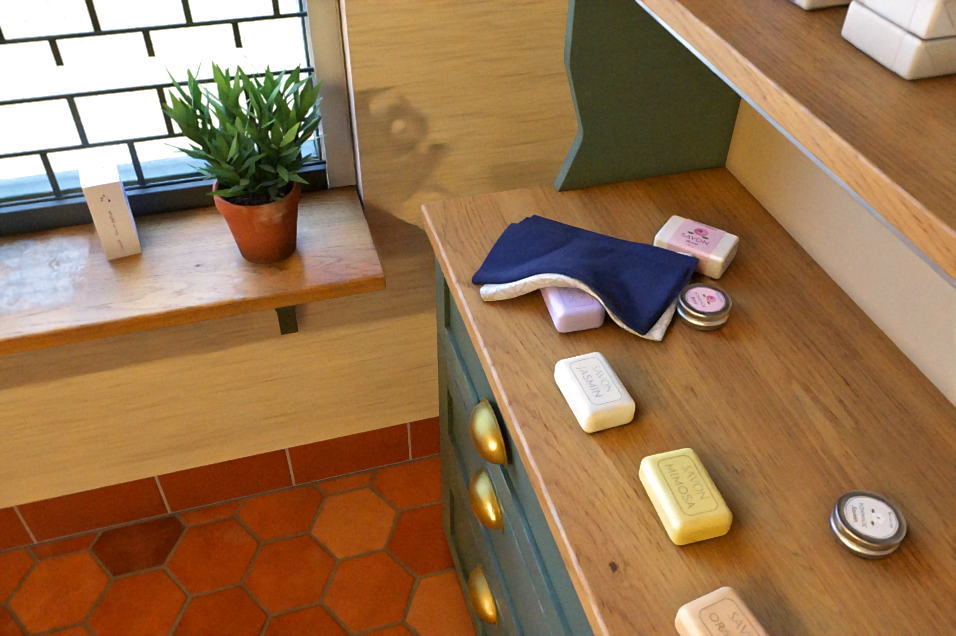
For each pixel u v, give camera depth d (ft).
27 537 5.403
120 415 4.972
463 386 3.748
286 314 4.668
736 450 2.666
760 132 3.613
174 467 5.377
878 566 2.365
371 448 5.809
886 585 2.321
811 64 2.189
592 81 3.434
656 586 2.305
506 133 4.483
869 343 3.047
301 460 5.683
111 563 5.368
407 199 4.572
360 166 4.358
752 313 3.159
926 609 2.270
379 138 4.285
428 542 5.518
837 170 1.934
